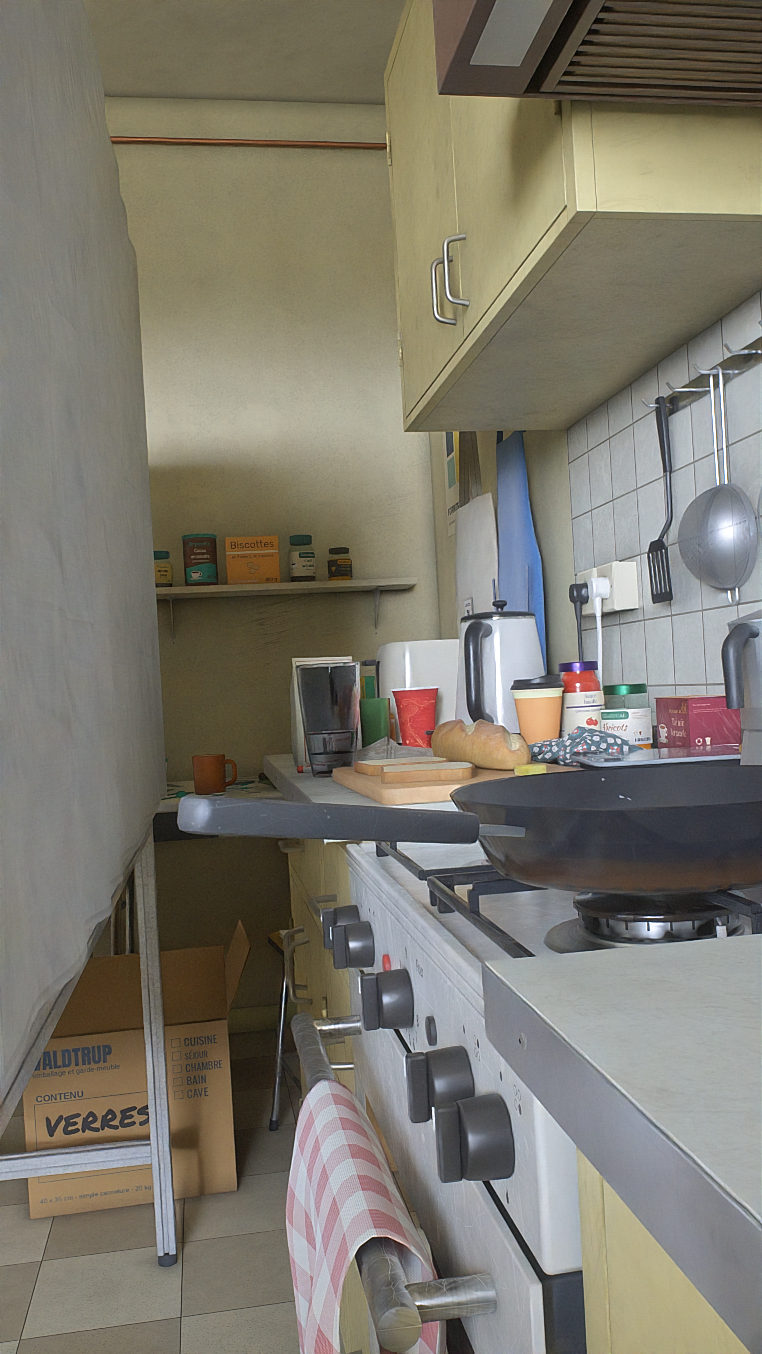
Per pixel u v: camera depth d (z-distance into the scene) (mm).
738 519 1502
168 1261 1951
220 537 3292
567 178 1160
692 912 612
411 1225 628
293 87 3260
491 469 2723
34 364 714
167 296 3273
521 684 1622
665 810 542
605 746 1383
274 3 2852
